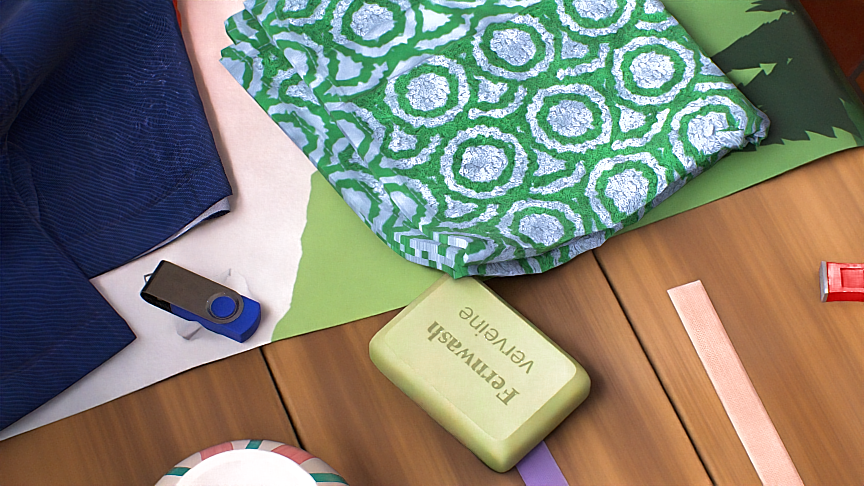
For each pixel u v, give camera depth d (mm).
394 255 983
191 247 984
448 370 925
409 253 964
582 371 927
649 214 995
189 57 1040
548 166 988
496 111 1003
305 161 1009
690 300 972
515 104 1006
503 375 924
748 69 1033
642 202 979
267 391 947
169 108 1009
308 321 964
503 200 976
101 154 1004
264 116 1022
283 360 955
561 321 966
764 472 927
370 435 936
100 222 986
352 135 999
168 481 847
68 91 1022
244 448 848
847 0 2177
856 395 948
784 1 1058
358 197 984
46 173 999
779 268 981
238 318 953
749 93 1026
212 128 1019
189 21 1052
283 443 865
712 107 998
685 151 986
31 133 1010
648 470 928
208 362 952
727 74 1033
